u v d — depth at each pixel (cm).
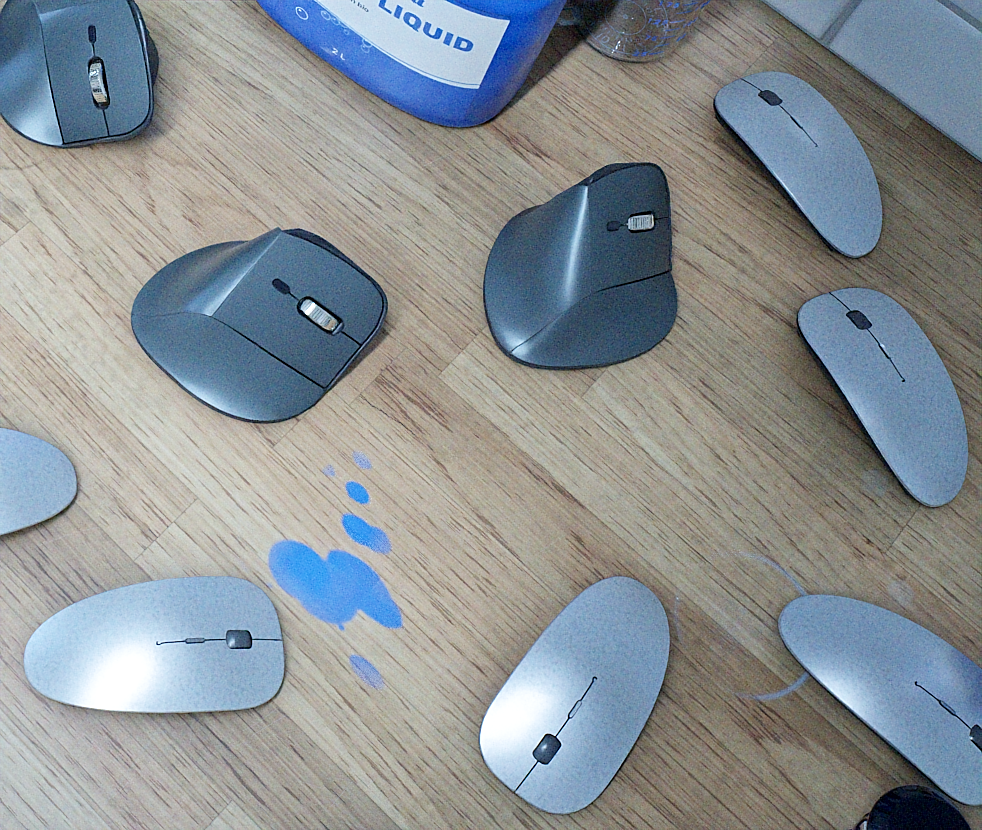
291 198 77.5
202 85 80.6
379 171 78.5
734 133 78.7
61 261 75.3
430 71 75.8
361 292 70.5
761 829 63.4
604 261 71.8
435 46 74.0
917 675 64.3
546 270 72.3
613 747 62.9
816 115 78.4
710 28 83.7
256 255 69.8
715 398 73.0
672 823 63.5
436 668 66.3
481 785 64.0
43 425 71.1
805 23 83.0
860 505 70.6
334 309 70.5
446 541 69.1
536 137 79.8
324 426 71.6
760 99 79.3
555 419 72.2
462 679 66.1
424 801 63.6
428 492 70.2
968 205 78.8
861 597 68.5
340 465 70.7
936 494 70.0
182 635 64.2
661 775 64.4
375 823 63.1
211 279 70.7
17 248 75.6
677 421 72.4
